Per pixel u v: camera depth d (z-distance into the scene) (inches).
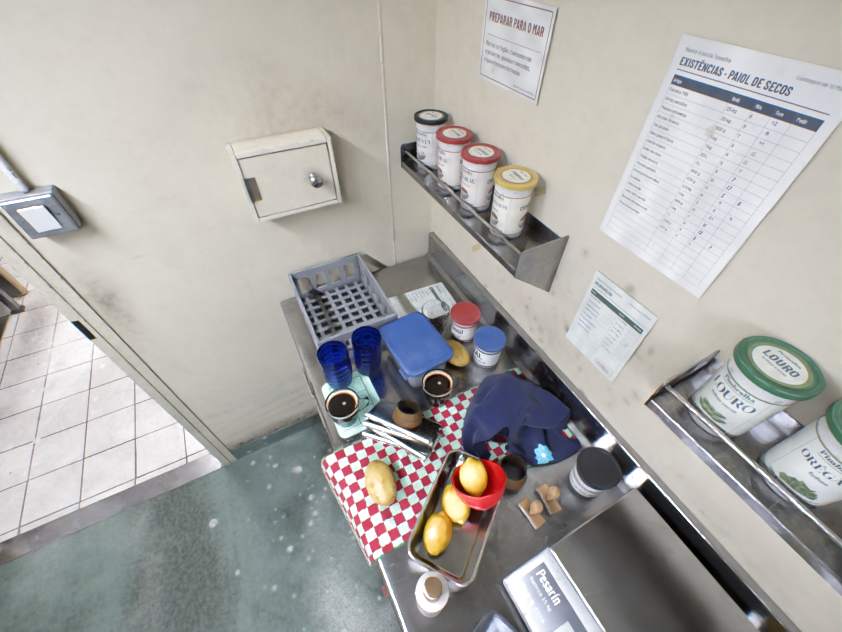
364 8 32.97
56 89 27.44
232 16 29.28
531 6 25.97
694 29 18.37
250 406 62.01
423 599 23.67
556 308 35.25
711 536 27.95
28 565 58.68
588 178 26.95
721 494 26.16
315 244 46.92
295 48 32.53
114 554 59.86
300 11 31.02
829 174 15.94
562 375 37.50
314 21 31.90
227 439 65.01
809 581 22.74
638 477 32.00
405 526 31.55
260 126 35.28
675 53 19.25
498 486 31.17
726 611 25.04
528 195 30.10
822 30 14.72
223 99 32.56
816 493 17.21
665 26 19.42
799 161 16.46
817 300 17.75
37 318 93.48
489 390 37.68
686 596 25.56
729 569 26.78
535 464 35.29
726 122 18.33
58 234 33.45
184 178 35.20
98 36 26.69
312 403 69.88
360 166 42.76
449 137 34.97
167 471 68.63
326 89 35.82
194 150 34.08
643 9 20.06
